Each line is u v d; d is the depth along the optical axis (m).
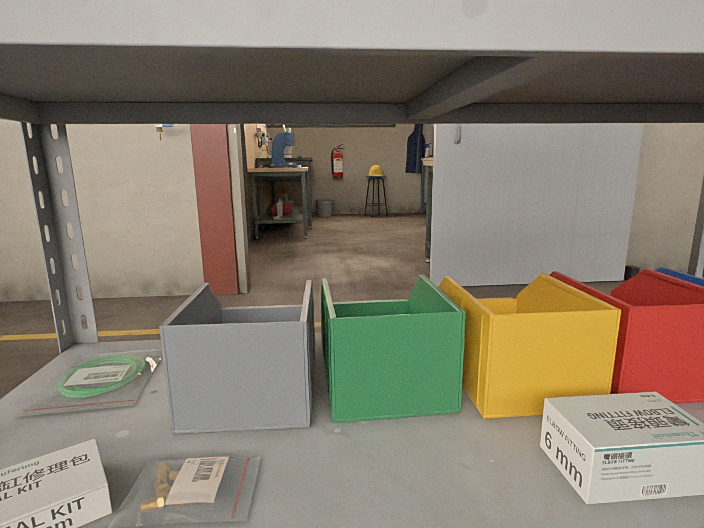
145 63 0.394
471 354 0.531
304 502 0.378
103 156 2.470
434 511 0.367
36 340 2.015
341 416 0.492
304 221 4.616
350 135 6.572
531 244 2.766
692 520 0.356
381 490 0.391
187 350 0.455
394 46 0.234
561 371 0.494
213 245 2.608
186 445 0.457
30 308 2.467
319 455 0.439
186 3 0.220
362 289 2.774
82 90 0.534
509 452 0.441
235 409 0.474
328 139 6.555
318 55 0.371
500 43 0.239
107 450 0.450
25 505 0.338
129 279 2.637
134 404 0.536
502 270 2.787
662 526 0.350
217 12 0.223
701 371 0.518
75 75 0.444
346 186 6.735
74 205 0.675
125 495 0.388
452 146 2.583
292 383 0.472
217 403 0.471
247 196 4.388
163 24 0.222
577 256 2.813
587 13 0.239
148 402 0.540
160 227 2.585
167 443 0.460
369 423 0.492
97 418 0.507
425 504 0.375
